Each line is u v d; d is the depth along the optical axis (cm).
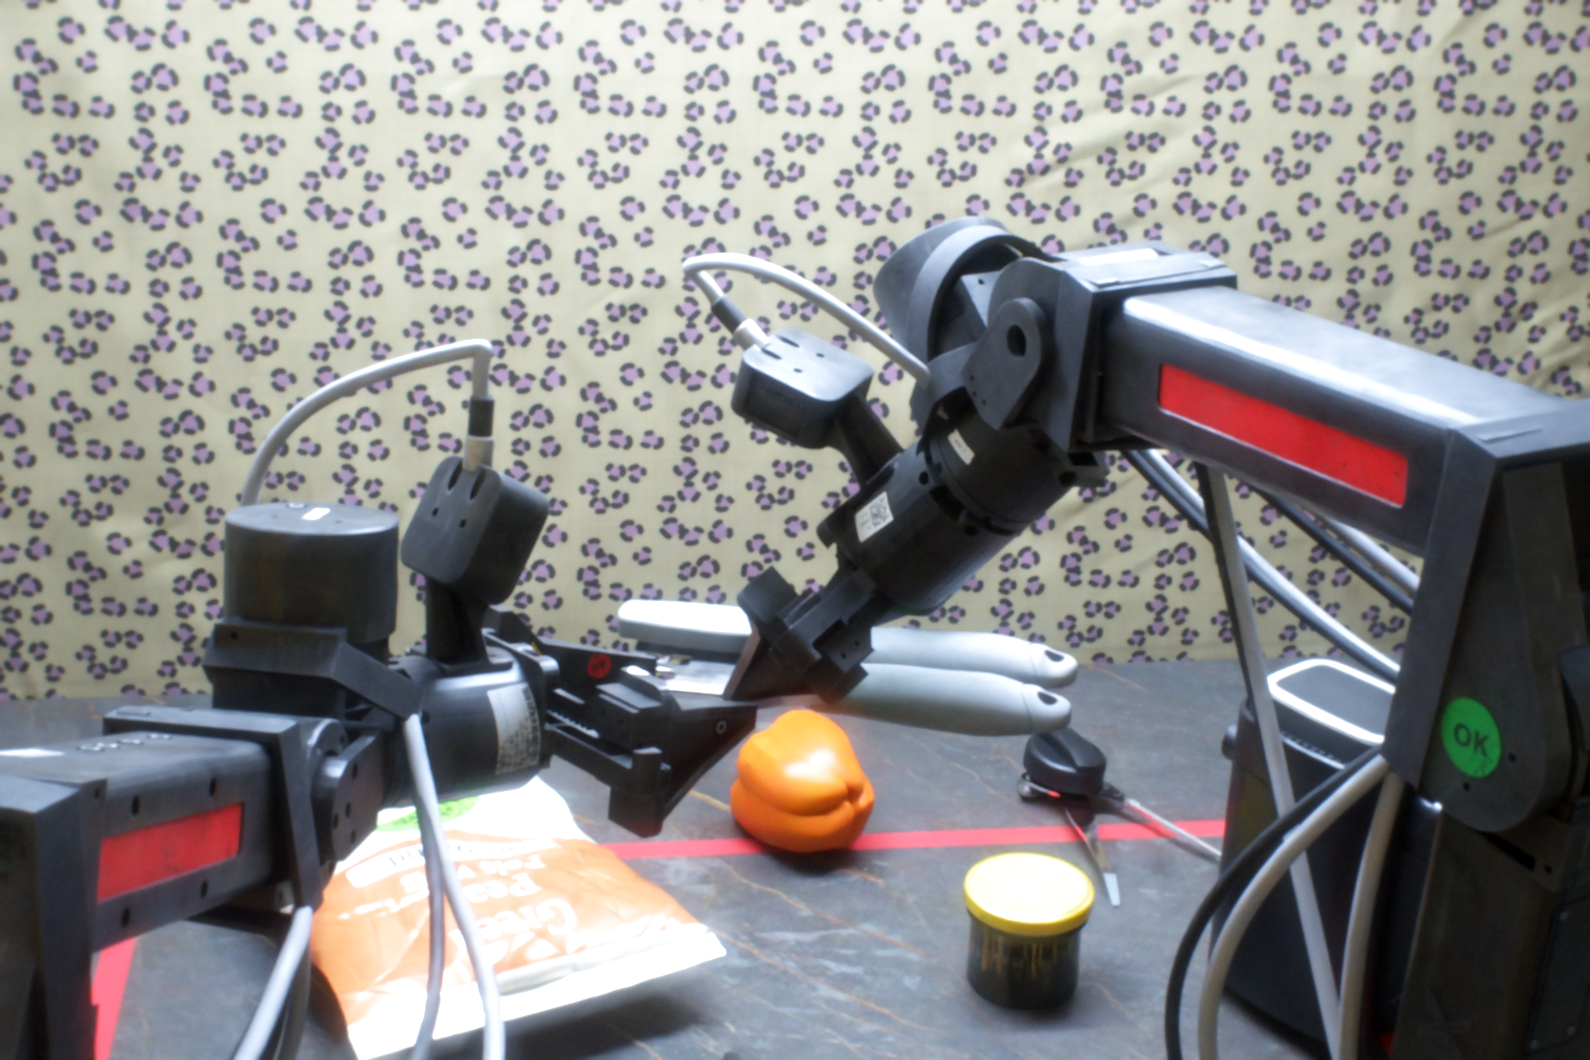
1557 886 67.6
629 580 154.0
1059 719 99.4
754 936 129.0
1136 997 124.8
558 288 145.3
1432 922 72.9
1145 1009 123.8
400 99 139.4
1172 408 80.3
